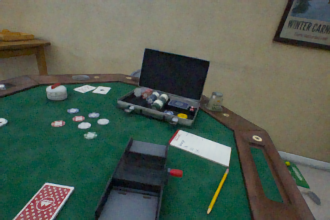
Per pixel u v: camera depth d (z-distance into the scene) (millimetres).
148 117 715
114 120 656
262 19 1393
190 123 672
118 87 961
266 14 1374
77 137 538
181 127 683
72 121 609
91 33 1743
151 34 1624
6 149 454
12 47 1488
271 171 540
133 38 1675
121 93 893
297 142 1760
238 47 1514
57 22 1771
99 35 1734
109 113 696
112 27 1674
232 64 1582
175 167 487
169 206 380
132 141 476
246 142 639
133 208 308
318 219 1273
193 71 833
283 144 1801
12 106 636
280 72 1526
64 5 1684
